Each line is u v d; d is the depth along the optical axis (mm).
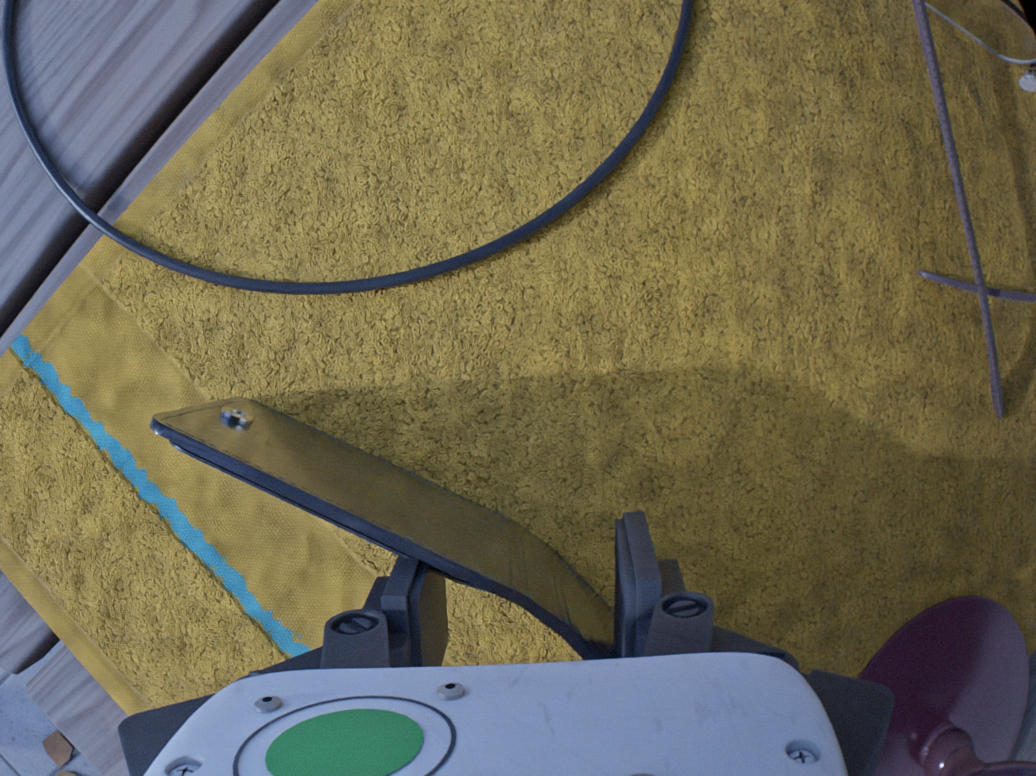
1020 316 155
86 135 265
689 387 205
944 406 172
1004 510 162
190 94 261
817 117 180
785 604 198
